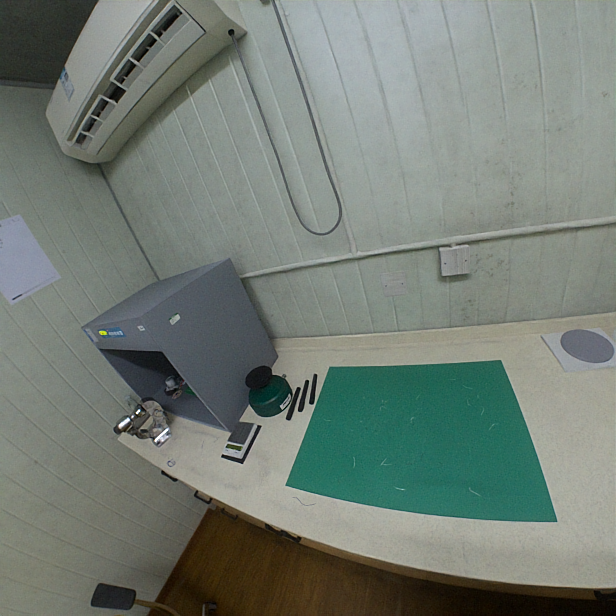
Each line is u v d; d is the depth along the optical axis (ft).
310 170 2.137
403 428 1.865
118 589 1.517
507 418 1.561
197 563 3.220
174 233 3.174
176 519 3.373
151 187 2.855
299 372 2.998
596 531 0.756
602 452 1.040
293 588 2.668
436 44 1.258
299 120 1.903
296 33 1.481
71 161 2.550
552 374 1.681
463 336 2.472
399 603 2.180
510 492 1.143
